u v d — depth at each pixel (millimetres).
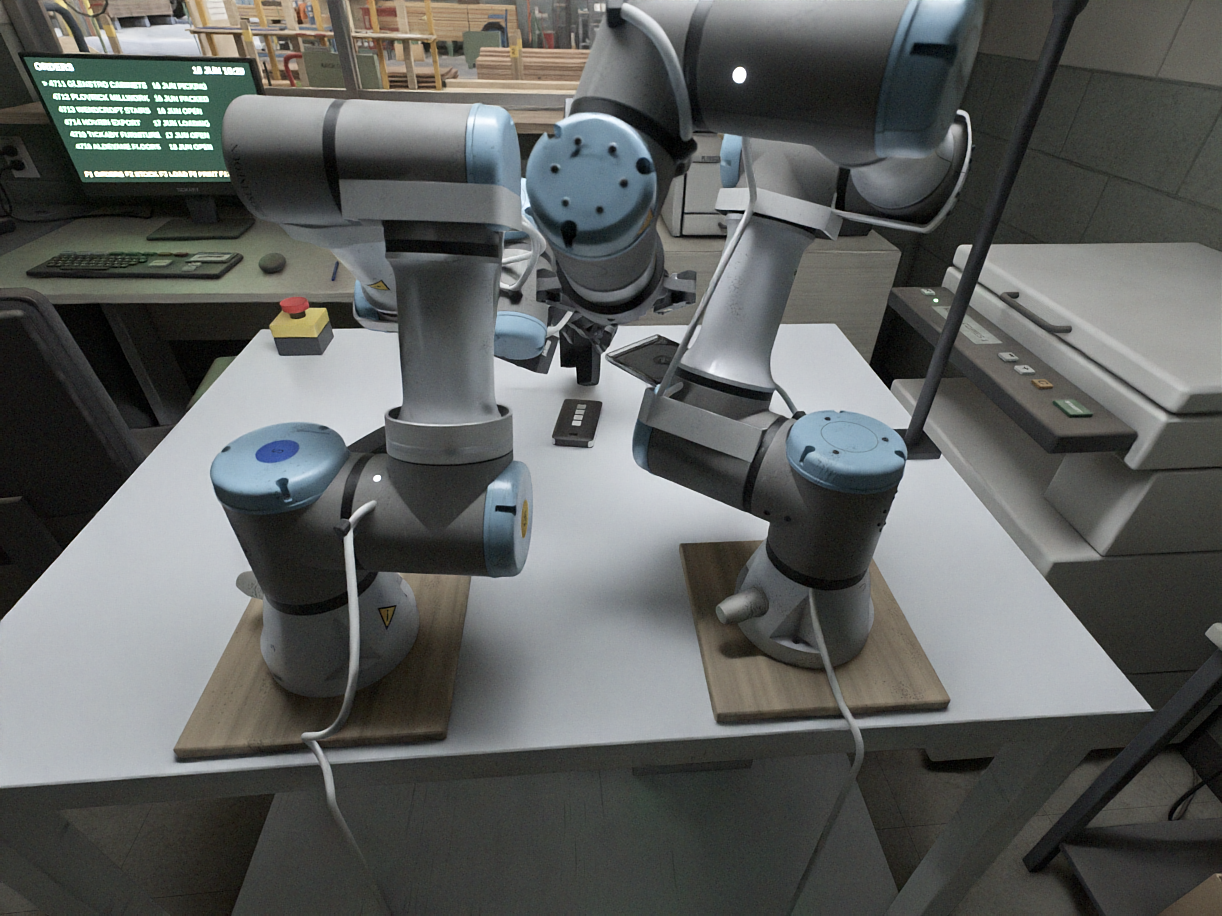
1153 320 982
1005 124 1930
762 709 528
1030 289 1082
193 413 886
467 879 993
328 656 510
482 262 412
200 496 745
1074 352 989
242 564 661
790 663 563
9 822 545
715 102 300
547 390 964
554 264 668
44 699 534
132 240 1817
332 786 470
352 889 978
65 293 1506
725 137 497
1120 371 908
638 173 291
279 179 388
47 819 583
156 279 1592
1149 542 985
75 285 1546
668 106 310
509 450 462
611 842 1040
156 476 773
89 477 1114
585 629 605
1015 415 944
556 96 2079
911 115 260
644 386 981
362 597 514
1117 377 925
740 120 303
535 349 616
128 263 1615
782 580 543
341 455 460
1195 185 1365
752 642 581
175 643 581
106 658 567
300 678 513
